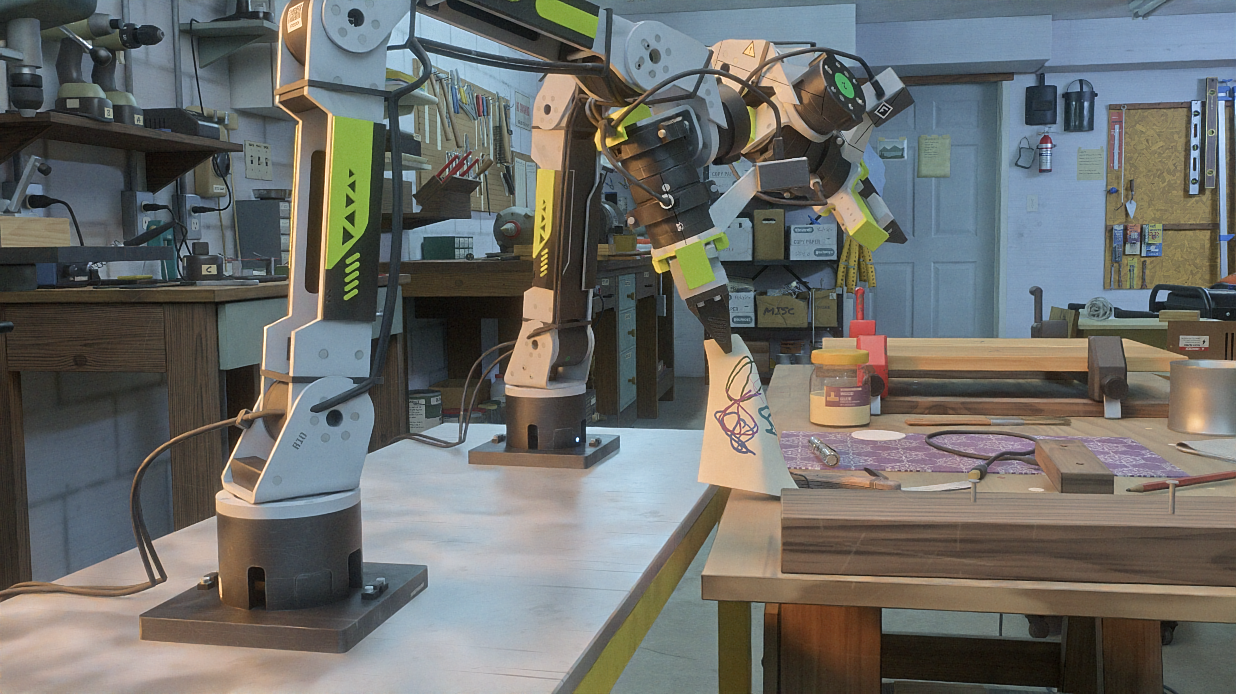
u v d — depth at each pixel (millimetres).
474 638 713
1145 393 1581
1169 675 2479
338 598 743
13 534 2259
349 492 757
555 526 995
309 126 782
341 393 742
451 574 853
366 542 948
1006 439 1217
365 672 658
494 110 5834
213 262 2452
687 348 8135
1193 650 2628
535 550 917
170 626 712
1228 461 1088
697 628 2819
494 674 653
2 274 1785
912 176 7853
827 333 7947
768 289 7707
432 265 4114
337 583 742
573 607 772
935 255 7863
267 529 719
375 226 755
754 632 2785
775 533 843
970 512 742
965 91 7735
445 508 1068
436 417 4340
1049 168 7502
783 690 893
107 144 2629
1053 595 703
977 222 7794
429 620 748
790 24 6679
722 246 920
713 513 1189
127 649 701
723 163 967
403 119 4630
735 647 1474
